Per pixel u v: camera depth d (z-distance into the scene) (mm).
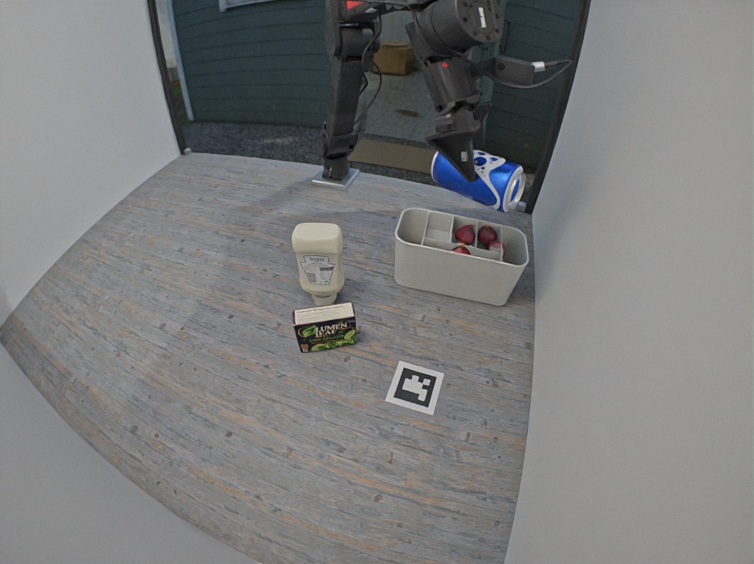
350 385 466
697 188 161
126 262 629
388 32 4440
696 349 143
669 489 123
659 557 101
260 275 607
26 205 505
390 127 2874
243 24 2248
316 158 2431
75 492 152
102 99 619
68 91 509
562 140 568
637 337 221
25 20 295
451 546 317
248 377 467
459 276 539
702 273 151
